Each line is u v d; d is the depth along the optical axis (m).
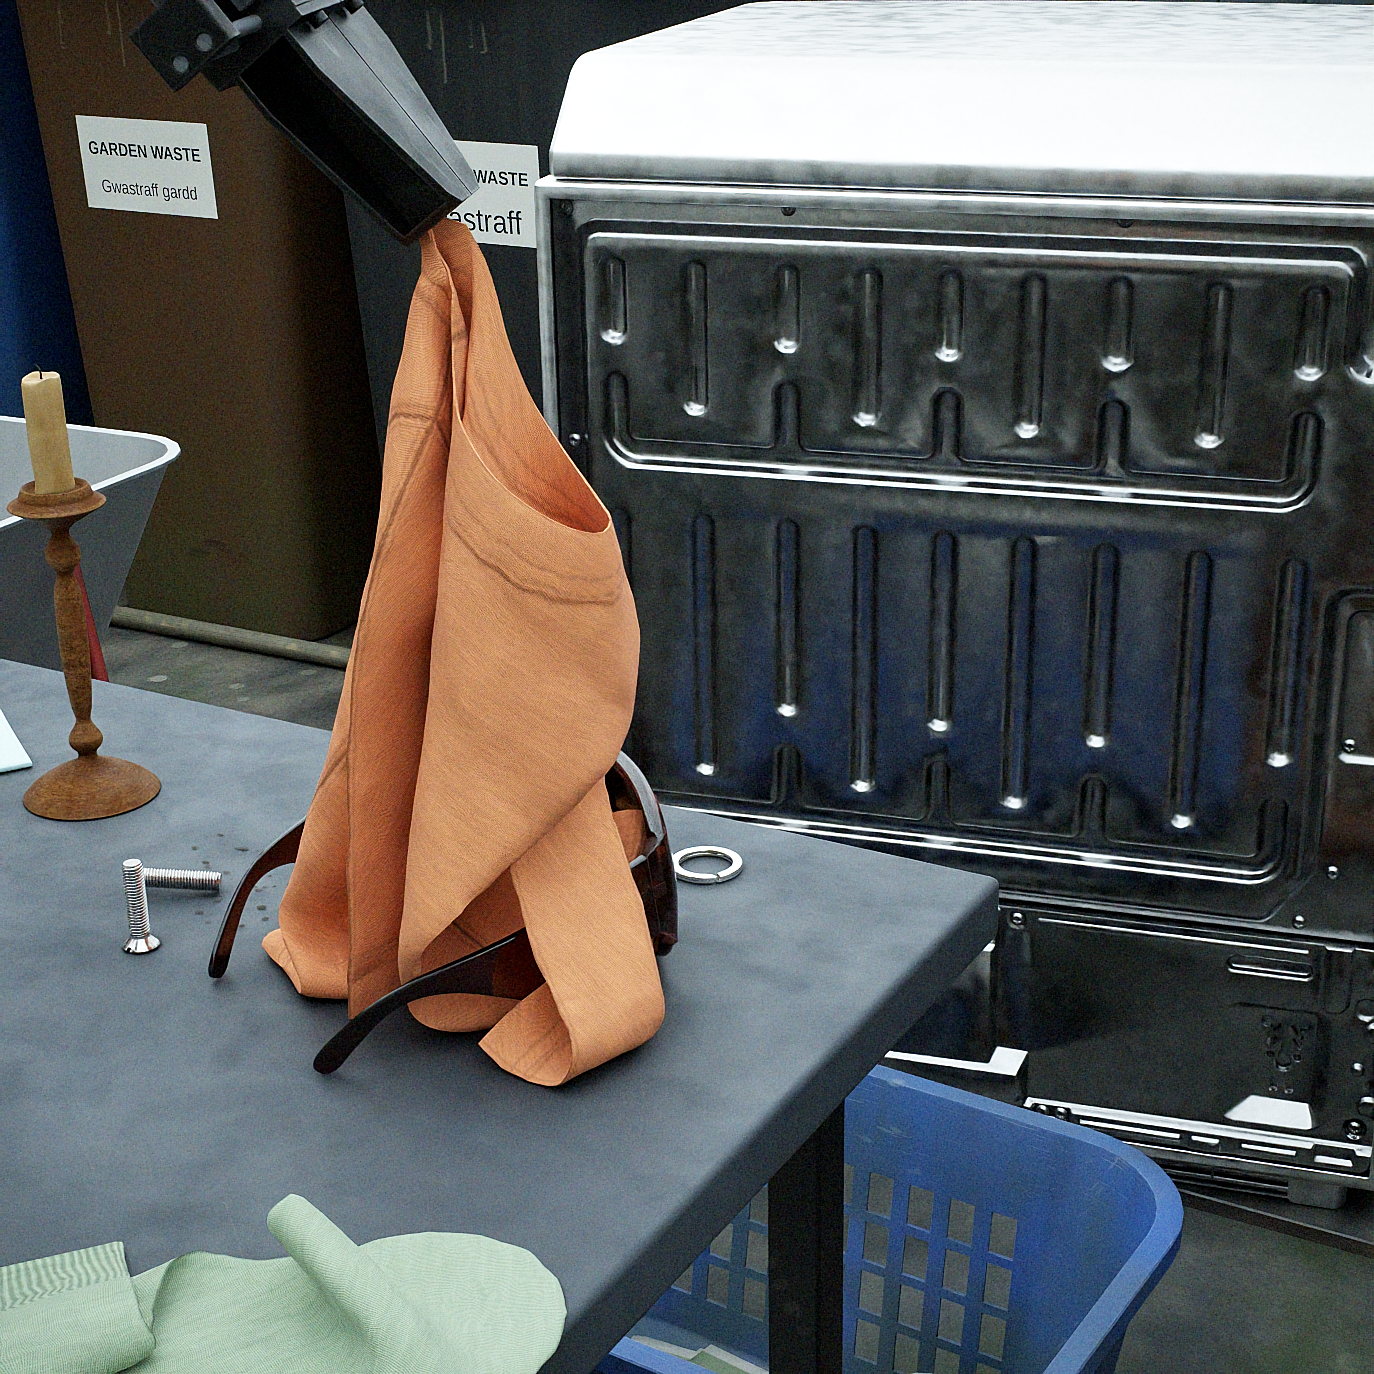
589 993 0.773
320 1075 0.784
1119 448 1.813
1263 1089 1.995
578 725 0.746
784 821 2.021
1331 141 1.686
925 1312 1.720
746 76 1.835
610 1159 0.733
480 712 0.741
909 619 1.907
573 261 1.900
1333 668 1.828
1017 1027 2.021
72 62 3.177
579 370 1.933
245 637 3.352
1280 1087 1.990
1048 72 1.771
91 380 3.392
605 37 2.764
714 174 1.814
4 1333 0.632
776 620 1.946
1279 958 1.923
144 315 3.288
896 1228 1.721
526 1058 0.785
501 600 0.730
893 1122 1.705
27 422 0.945
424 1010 0.796
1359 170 1.670
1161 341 1.763
